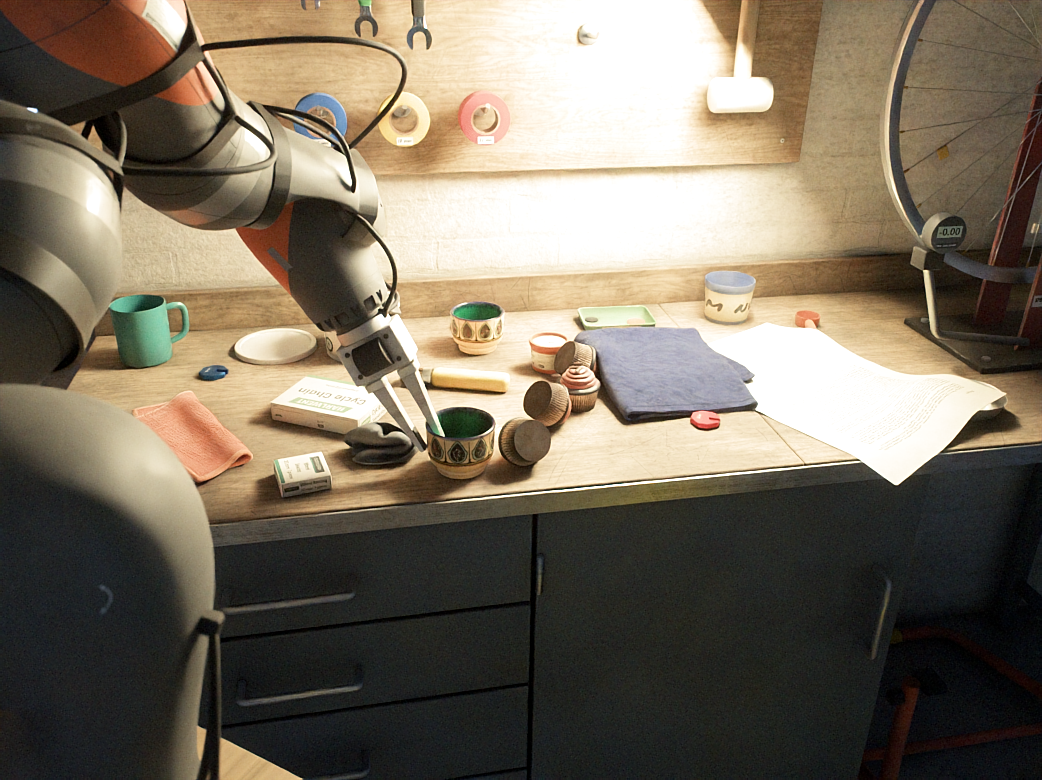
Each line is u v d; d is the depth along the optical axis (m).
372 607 1.181
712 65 1.557
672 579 1.265
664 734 1.397
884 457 1.225
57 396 0.491
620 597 1.260
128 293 1.533
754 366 1.479
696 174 1.658
